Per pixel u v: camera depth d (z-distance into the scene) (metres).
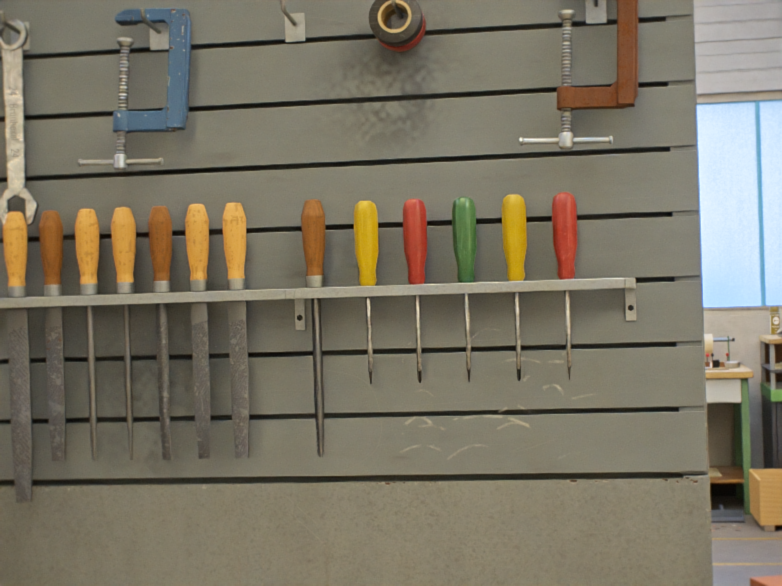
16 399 1.762
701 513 1.672
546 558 1.700
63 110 1.790
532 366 1.702
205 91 1.761
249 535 1.756
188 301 1.714
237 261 1.711
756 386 9.810
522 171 1.702
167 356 1.729
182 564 1.769
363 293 1.681
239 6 1.754
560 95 1.643
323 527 1.741
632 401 1.684
